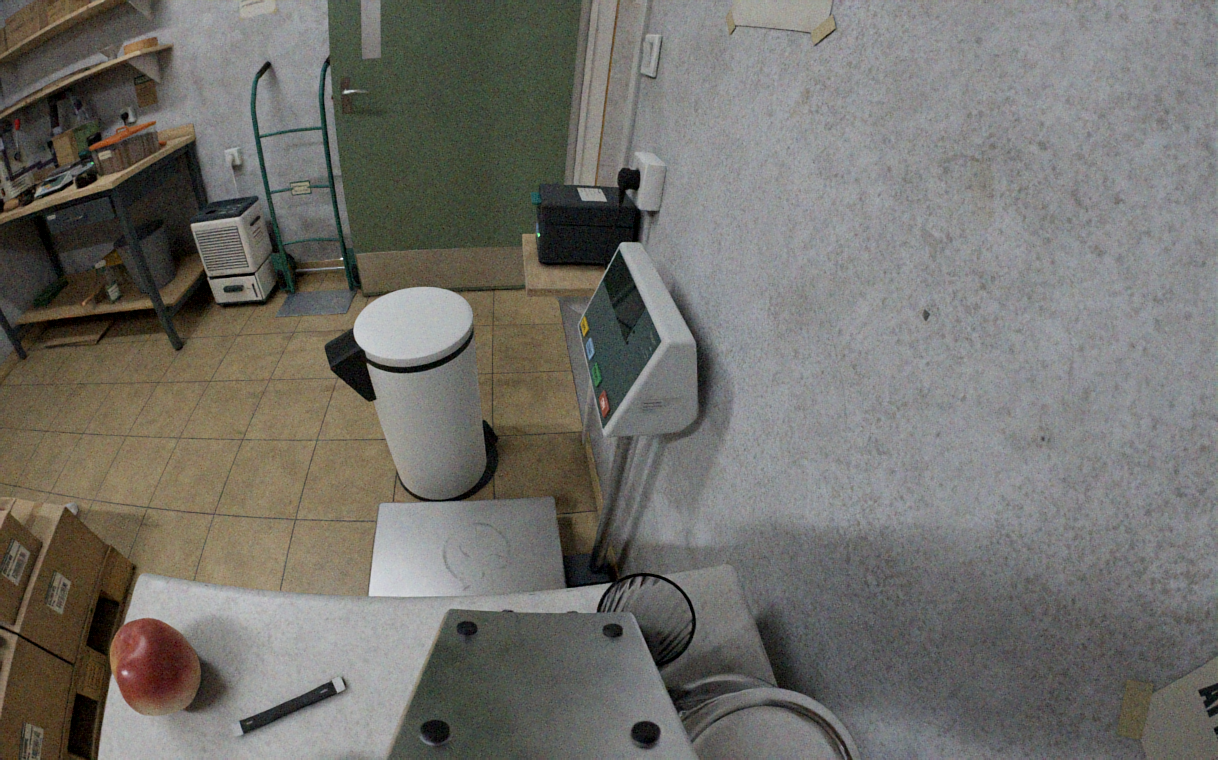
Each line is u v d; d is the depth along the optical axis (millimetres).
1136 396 113
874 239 295
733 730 165
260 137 1504
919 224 250
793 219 395
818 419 373
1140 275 109
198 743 182
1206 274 74
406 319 1018
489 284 2219
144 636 184
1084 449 141
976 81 181
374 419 1518
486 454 1430
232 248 1687
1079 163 131
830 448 355
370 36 1332
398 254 1989
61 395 1215
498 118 1695
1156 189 92
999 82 166
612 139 2096
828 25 295
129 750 146
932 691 210
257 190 1830
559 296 891
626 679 92
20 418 1031
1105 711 89
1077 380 147
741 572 503
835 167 327
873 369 305
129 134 1085
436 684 83
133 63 1052
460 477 1274
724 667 316
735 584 378
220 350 1654
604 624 122
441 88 1553
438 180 1810
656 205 758
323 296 2049
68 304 1410
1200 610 60
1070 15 106
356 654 283
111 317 1650
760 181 445
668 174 709
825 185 343
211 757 178
